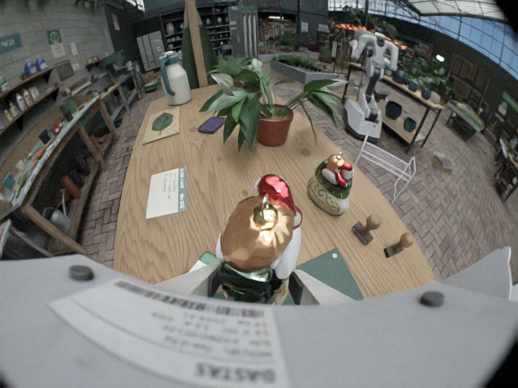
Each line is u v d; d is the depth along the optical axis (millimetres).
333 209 326
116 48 3468
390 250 263
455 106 2342
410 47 5502
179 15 5083
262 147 507
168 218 366
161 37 5640
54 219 1018
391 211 333
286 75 4107
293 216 80
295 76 3749
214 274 97
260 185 92
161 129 617
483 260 220
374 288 233
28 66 610
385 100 3225
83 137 1522
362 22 7755
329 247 301
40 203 1126
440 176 1530
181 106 776
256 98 341
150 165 492
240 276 81
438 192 1363
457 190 1326
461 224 1013
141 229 349
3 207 430
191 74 963
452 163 1500
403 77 1443
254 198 91
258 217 71
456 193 1299
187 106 766
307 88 368
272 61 4473
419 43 4553
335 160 281
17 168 722
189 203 390
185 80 726
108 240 1298
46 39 782
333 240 309
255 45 4743
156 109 800
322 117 2455
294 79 3844
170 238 334
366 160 1779
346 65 5405
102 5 1847
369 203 355
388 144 1992
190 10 589
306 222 341
